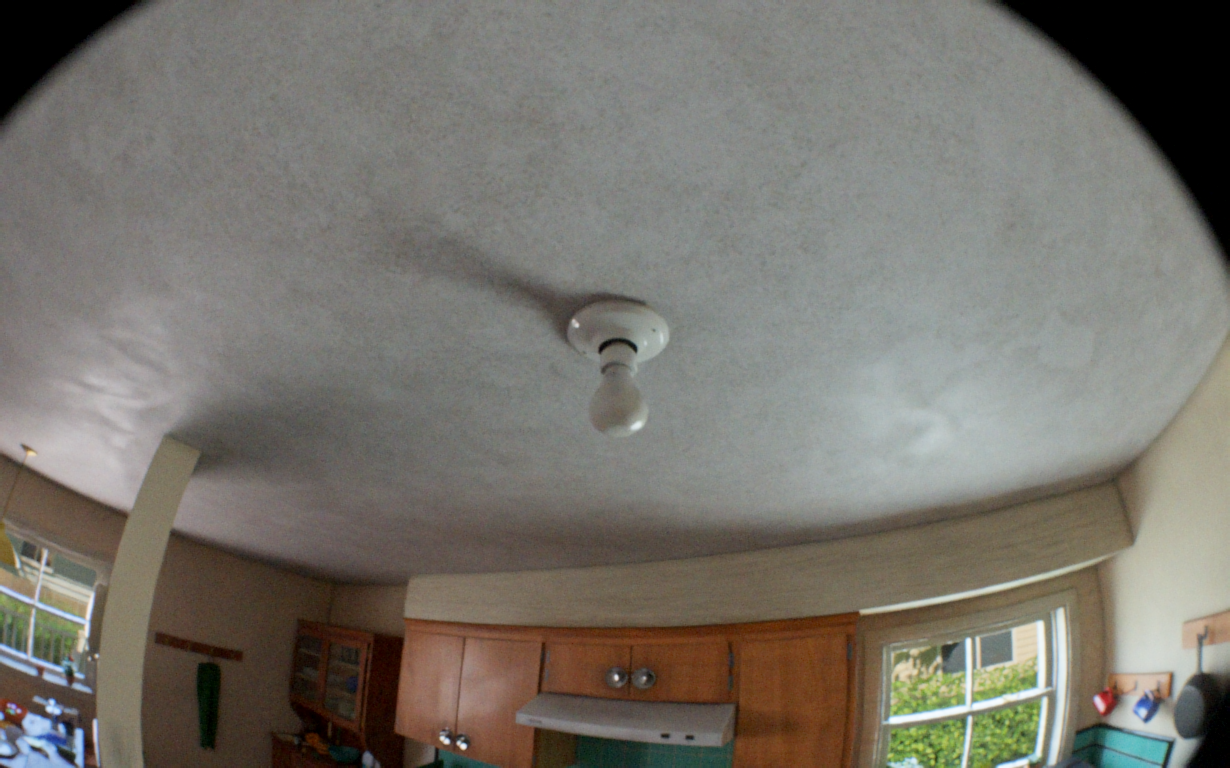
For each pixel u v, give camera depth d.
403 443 0.803
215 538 2.099
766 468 0.816
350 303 0.453
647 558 1.568
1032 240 0.222
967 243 0.270
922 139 0.181
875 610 1.166
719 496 0.967
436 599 2.113
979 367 0.443
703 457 0.790
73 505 1.604
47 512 1.411
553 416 0.689
